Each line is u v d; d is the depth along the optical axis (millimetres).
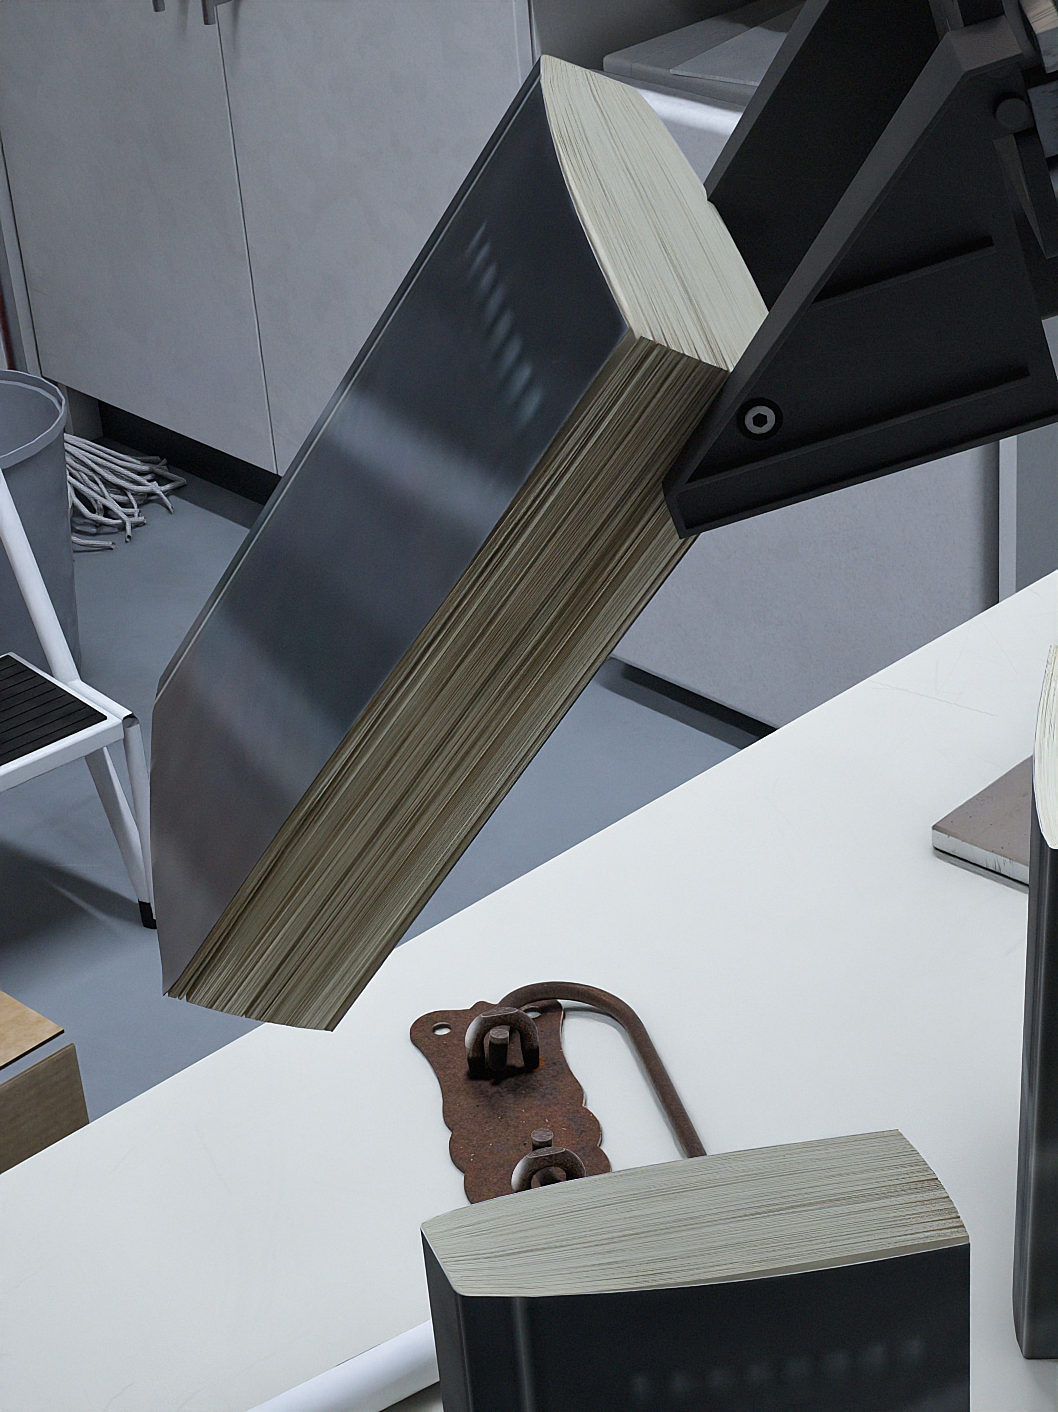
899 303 500
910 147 471
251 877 565
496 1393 621
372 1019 998
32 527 2753
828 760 1126
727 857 1070
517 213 549
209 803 593
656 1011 989
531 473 517
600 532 527
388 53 2672
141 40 2964
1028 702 1153
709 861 1069
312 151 2820
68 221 3211
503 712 552
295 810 556
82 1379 850
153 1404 839
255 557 625
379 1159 930
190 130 2962
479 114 2608
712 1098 944
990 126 483
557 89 572
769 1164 637
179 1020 2392
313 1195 917
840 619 2521
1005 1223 879
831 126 564
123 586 3105
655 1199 630
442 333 564
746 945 1020
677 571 2662
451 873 2557
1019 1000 979
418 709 545
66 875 2603
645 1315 607
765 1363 617
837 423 511
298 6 2745
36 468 2732
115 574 3132
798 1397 624
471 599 531
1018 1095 933
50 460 2752
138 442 3406
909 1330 618
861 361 505
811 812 1093
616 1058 967
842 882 1050
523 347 529
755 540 2564
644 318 506
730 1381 618
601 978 1009
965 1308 618
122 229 3134
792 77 559
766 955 1013
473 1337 613
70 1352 861
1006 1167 902
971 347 504
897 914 1029
